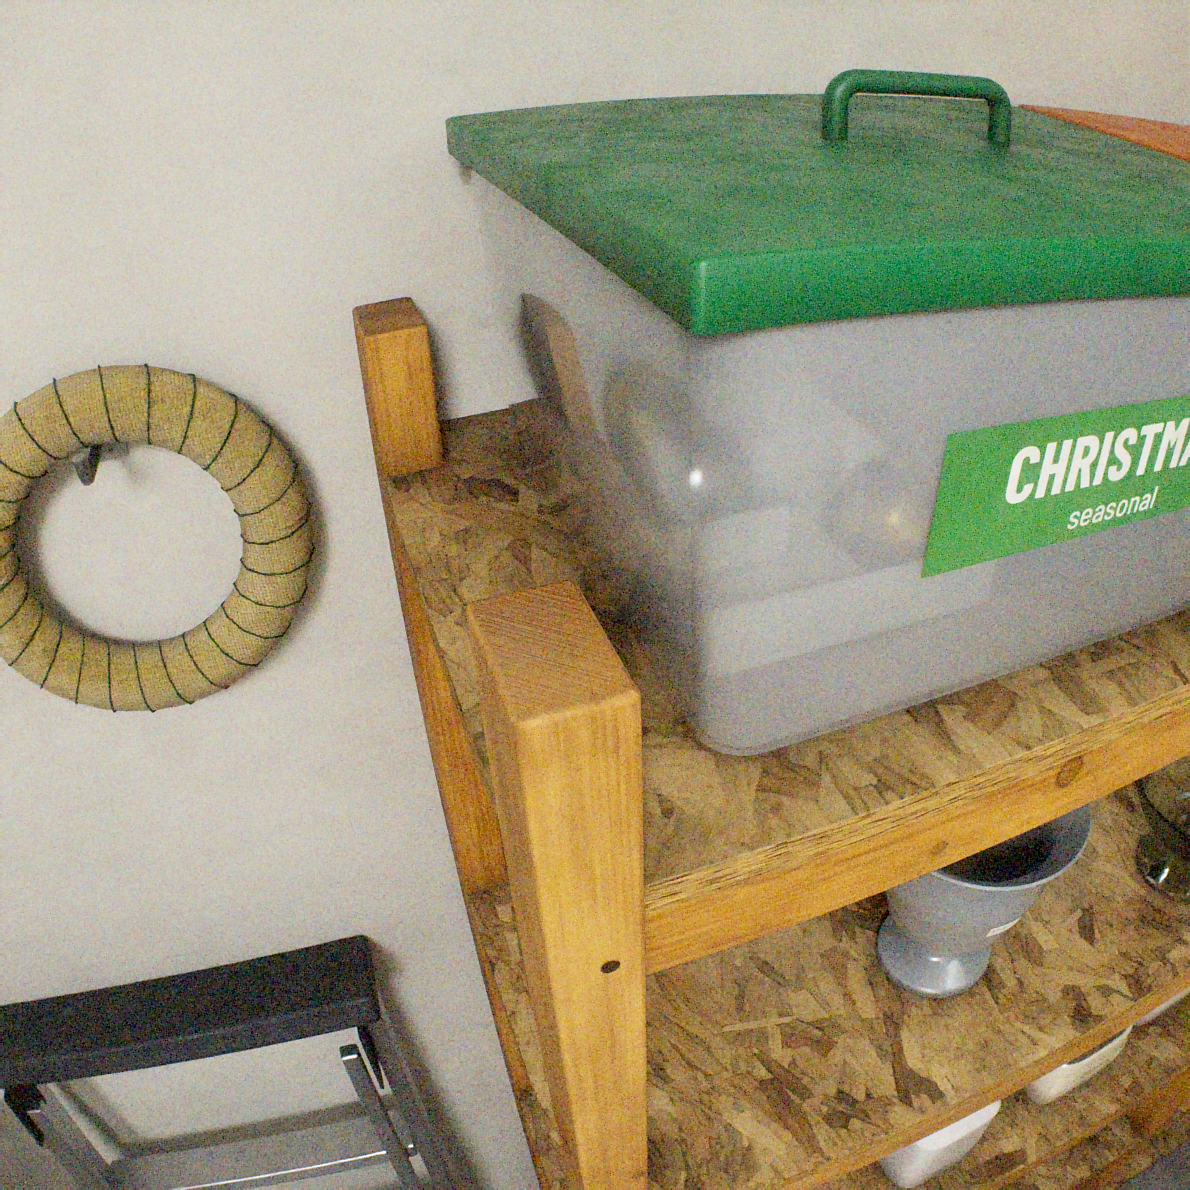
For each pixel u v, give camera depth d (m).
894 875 0.397
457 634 0.457
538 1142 0.984
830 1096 0.644
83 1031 0.749
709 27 0.549
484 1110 1.182
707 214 0.279
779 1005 0.712
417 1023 1.019
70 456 0.567
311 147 0.518
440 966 0.972
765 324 0.256
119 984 0.842
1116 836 0.815
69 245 0.495
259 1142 0.961
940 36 0.593
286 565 0.600
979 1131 0.865
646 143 0.389
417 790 0.825
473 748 0.404
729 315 0.252
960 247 0.261
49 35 0.418
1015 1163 0.908
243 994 0.804
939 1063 0.655
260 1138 0.969
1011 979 0.708
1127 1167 1.533
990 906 0.606
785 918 0.385
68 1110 0.935
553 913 0.326
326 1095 1.054
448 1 0.493
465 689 0.426
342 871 0.850
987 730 0.390
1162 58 0.649
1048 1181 1.201
